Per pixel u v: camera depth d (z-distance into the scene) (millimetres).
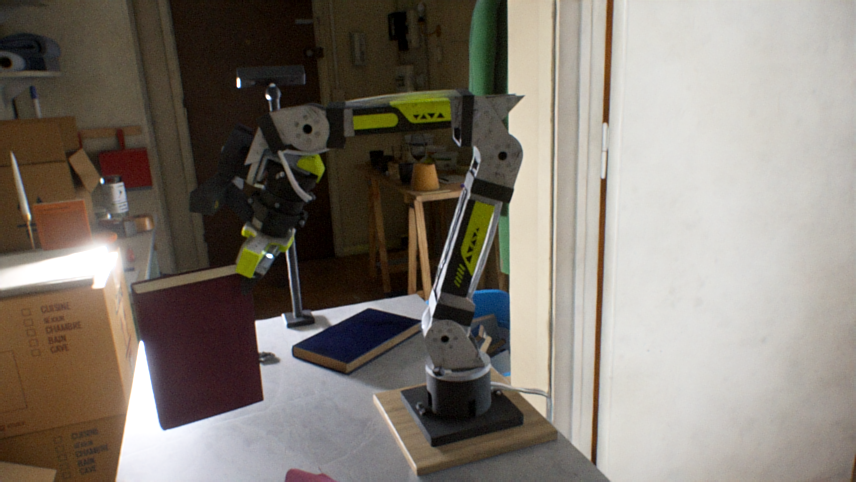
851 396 1732
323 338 1181
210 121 4017
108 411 1381
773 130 1413
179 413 889
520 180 1476
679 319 1475
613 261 1379
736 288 1503
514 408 908
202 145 4036
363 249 4611
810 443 1732
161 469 852
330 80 4227
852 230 1568
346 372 1092
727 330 1530
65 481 1390
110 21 3157
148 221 2351
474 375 873
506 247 1636
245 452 882
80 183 2322
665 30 1266
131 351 1564
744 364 1577
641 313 1437
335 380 1074
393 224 4657
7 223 2132
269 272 4284
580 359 1459
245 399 936
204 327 859
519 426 889
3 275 1364
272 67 1183
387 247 4677
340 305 3628
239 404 934
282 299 3766
